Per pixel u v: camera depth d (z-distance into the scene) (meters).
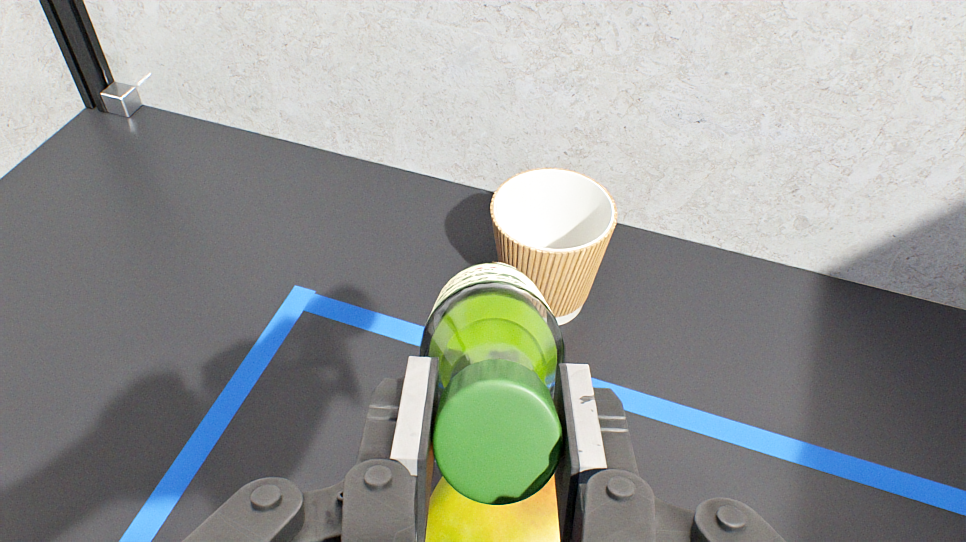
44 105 0.851
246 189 0.815
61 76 0.863
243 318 0.699
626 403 0.643
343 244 0.763
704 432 0.625
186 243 0.761
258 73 0.815
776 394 0.651
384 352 0.675
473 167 0.804
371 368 0.664
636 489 0.140
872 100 0.610
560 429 0.157
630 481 0.139
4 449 0.607
